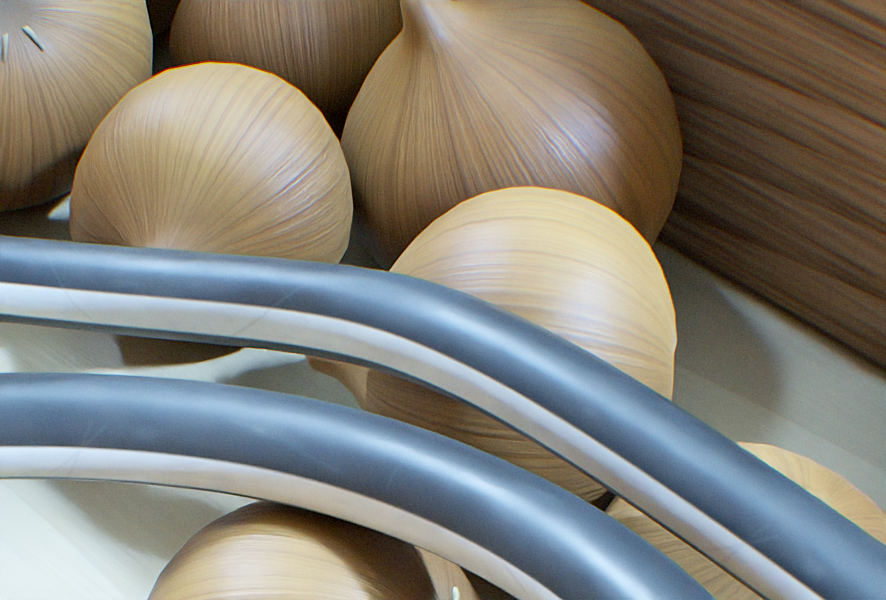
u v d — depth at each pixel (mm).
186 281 332
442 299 302
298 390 394
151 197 364
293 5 406
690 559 297
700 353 411
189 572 280
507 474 261
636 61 377
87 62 396
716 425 394
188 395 281
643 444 276
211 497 370
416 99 373
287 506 287
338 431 272
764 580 265
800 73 381
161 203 363
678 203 427
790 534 262
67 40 392
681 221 430
